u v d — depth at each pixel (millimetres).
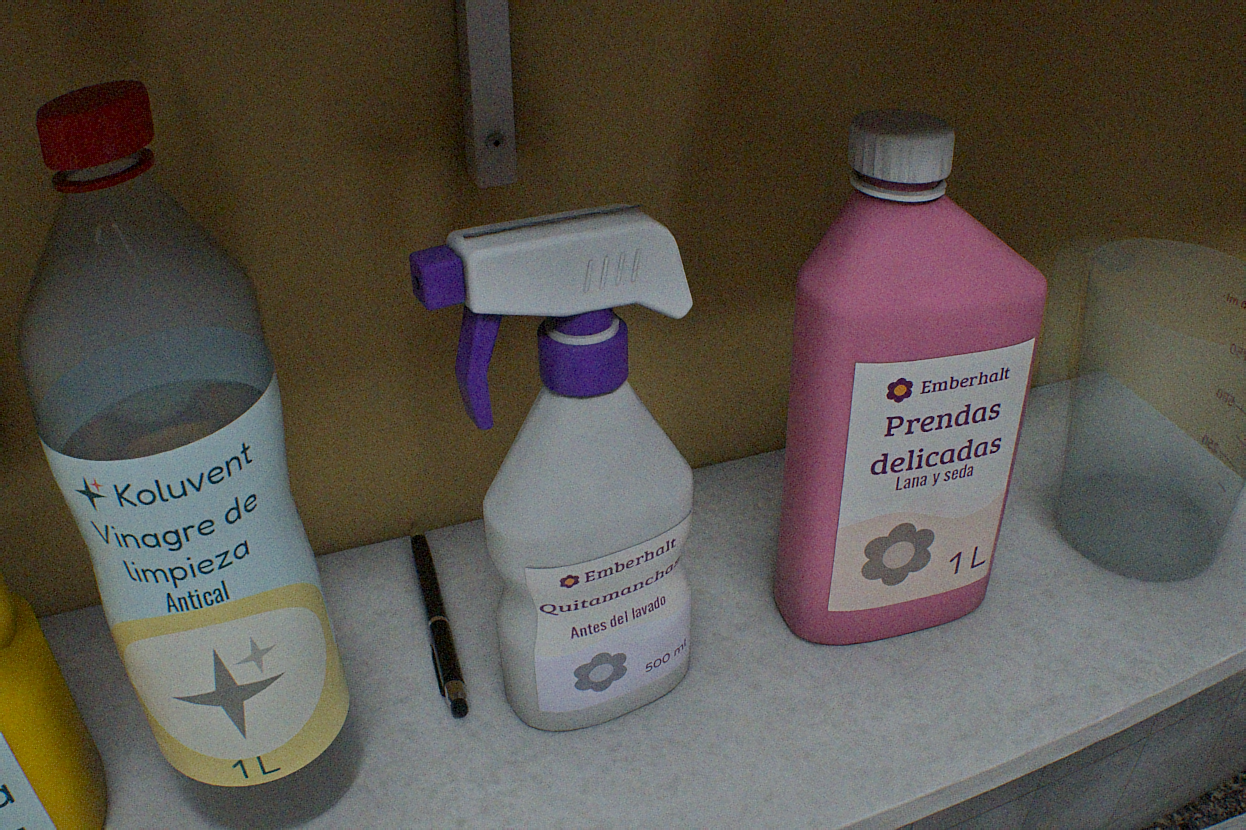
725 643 510
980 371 435
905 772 443
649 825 424
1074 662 491
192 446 318
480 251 348
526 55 472
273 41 427
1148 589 531
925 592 497
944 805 444
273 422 351
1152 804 1143
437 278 348
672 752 456
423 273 346
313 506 553
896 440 443
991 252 418
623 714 472
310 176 465
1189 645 495
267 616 367
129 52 405
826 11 511
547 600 425
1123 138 621
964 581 502
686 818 427
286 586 373
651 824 425
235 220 462
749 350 602
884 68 539
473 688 488
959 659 497
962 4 535
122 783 433
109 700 474
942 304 414
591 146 507
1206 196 674
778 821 424
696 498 604
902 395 431
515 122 487
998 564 552
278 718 386
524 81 478
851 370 425
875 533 469
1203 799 1199
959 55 551
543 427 402
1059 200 628
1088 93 594
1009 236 628
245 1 414
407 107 465
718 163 536
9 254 427
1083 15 564
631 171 521
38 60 390
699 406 610
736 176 543
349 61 445
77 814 389
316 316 501
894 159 390
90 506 323
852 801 431
